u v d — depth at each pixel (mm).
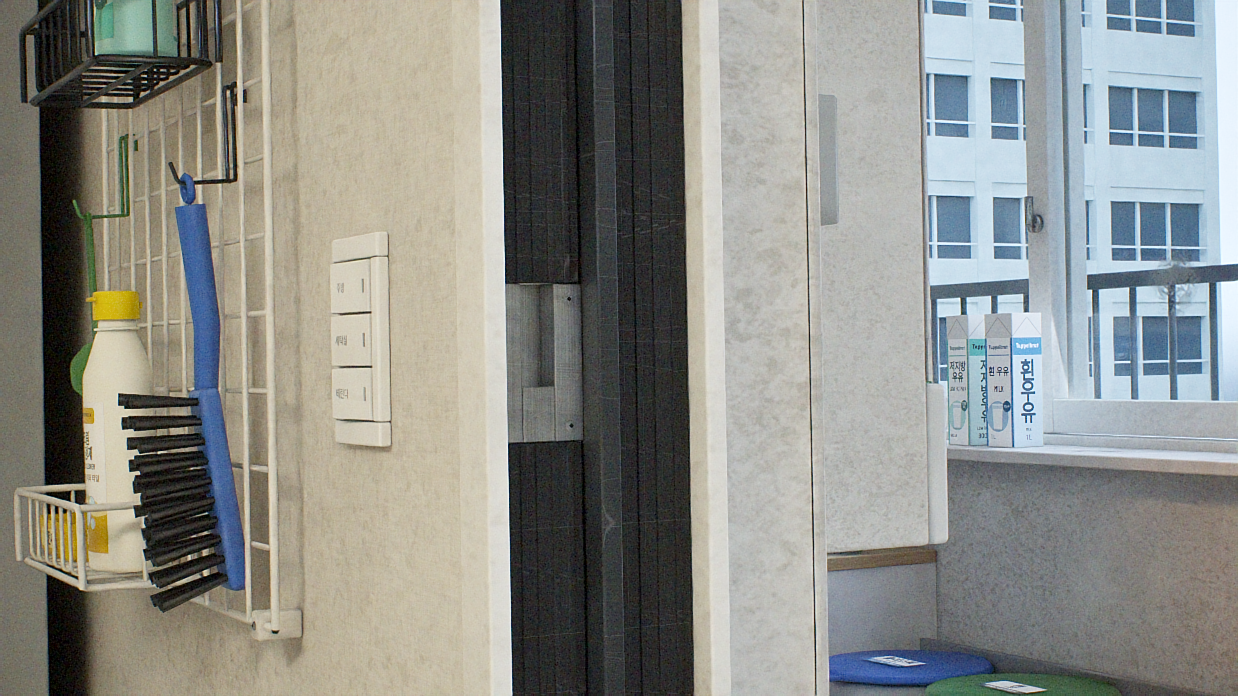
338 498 1152
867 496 1316
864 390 1317
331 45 1153
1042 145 3399
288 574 1241
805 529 1042
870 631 3488
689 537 986
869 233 1321
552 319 953
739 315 1024
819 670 1045
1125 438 3206
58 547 1387
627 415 969
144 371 1310
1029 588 3324
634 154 972
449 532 998
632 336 971
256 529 1302
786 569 1035
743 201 1026
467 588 937
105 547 1303
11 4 1689
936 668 3211
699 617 981
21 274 1690
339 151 1142
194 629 1448
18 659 1684
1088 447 3250
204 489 1242
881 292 1325
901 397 1331
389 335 1070
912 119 1339
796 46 1044
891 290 1329
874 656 3350
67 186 1839
